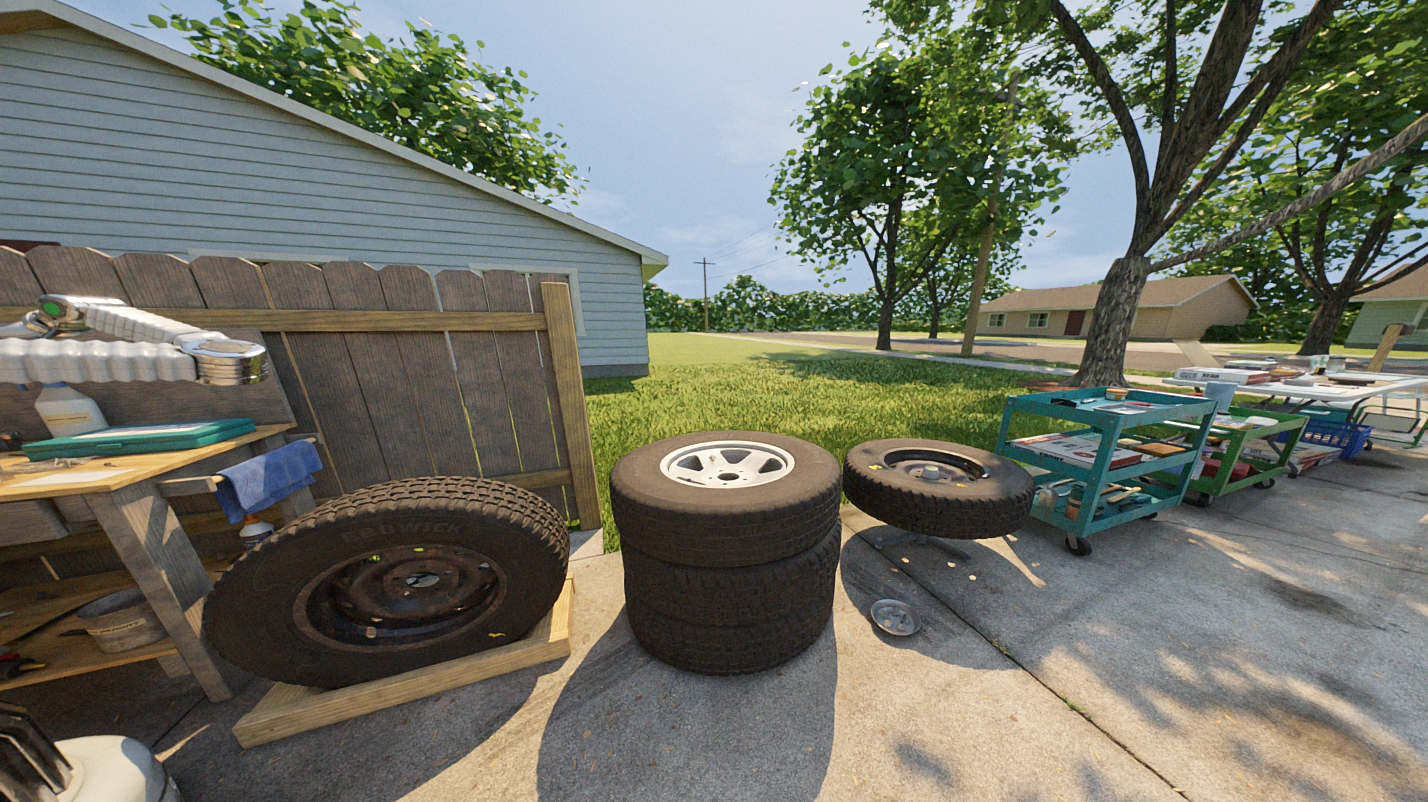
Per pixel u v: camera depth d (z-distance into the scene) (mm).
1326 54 4691
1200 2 5753
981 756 845
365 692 917
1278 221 4136
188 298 1157
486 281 1421
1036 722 917
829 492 1001
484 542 965
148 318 711
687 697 976
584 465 1666
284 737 878
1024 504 1278
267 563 809
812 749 858
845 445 2928
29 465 842
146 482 846
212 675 939
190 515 1287
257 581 810
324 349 1306
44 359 556
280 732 871
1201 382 2568
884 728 903
